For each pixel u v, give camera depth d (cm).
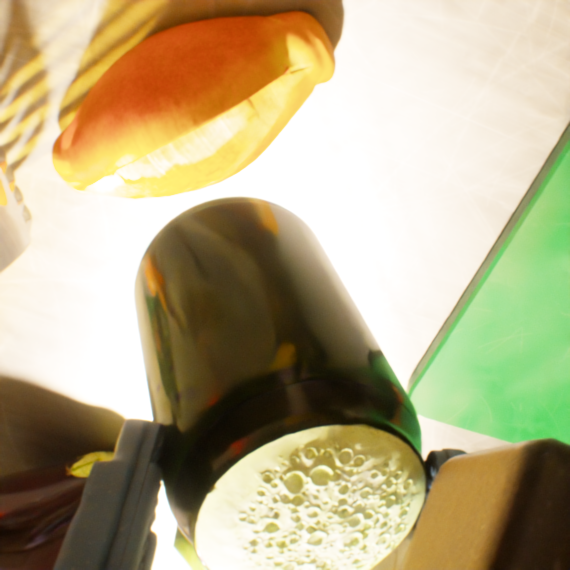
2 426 55.5
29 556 50.2
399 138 40.1
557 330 46.3
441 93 38.4
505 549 6.0
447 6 35.6
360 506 20.9
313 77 35.8
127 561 16.5
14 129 40.2
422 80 38.0
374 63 37.5
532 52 36.8
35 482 52.7
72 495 52.2
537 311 45.4
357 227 43.6
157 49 34.1
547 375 48.6
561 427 51.7
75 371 51.5
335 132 40.0
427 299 46.7
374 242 44.2
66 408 53.9
